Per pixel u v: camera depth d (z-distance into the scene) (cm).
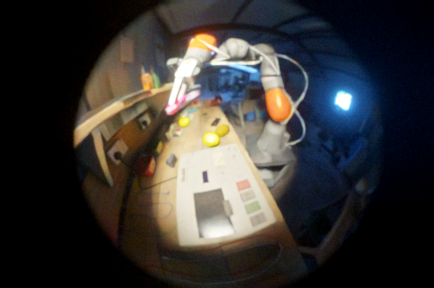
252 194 19.1
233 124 246.7
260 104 430.0
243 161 28.5
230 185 22.1
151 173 29.7
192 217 14.9
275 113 46.8
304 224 51.6
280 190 99.5
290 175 115.7
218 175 24.6
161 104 54.9
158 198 23.4
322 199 69.7
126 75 22.9
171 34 58.1
